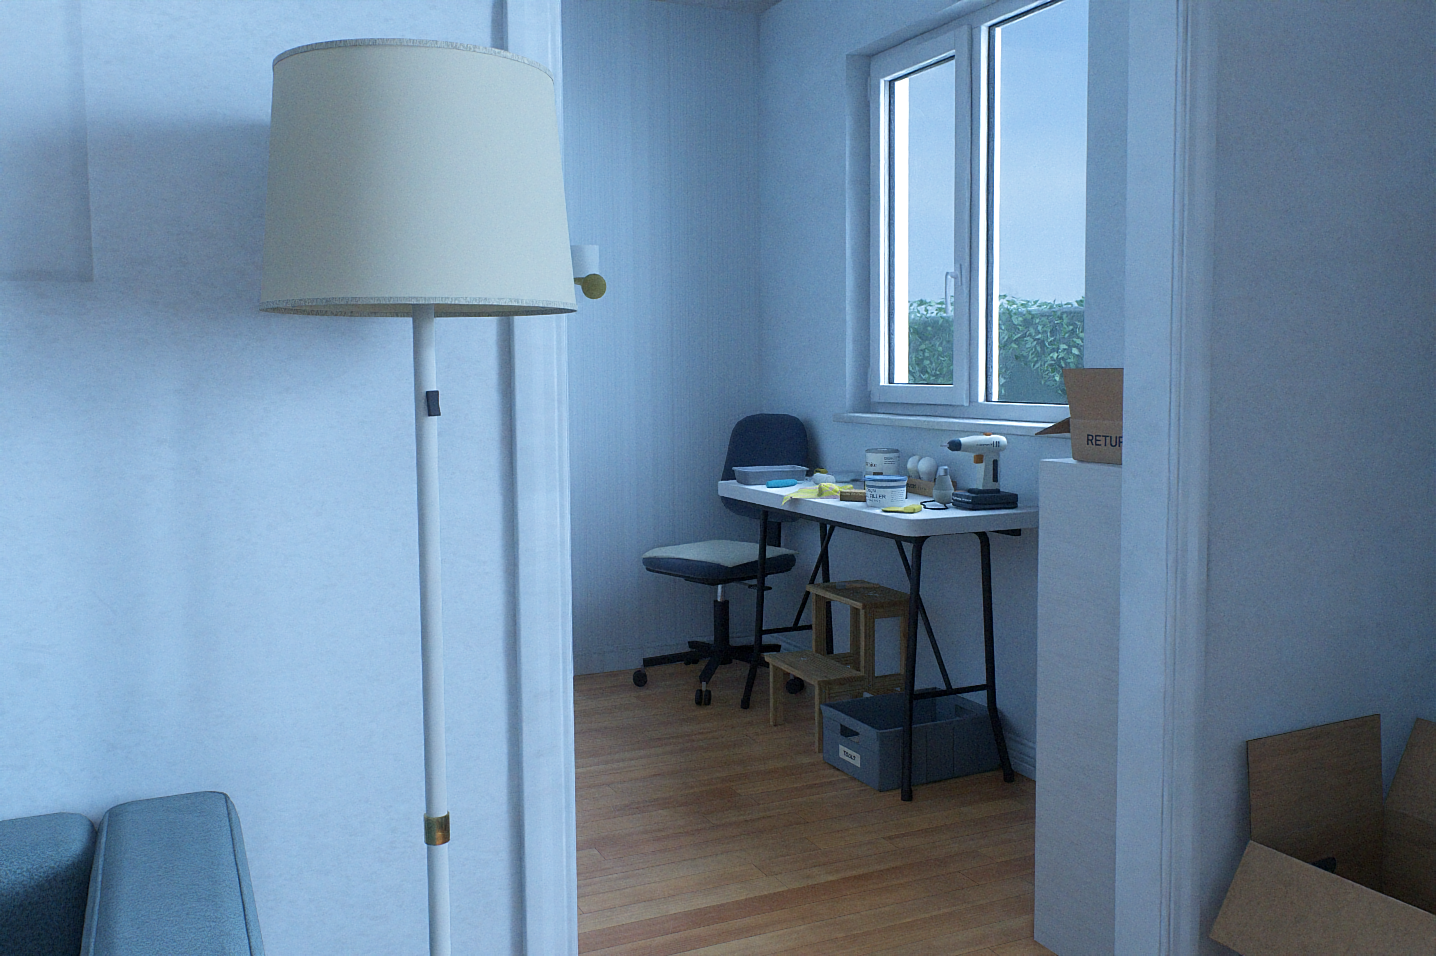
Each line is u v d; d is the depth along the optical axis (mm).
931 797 3250
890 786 3299
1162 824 2013
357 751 1456
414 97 1095
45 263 1288
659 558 4335
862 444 4160
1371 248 2134
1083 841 2296
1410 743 2201
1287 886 1939
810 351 4464
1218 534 2025
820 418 4416
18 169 1272
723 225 4718
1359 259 2124
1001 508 3278
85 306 1306
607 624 4623
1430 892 2114
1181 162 1927
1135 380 2025
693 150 4646
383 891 1480
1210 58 1927
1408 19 2136
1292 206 2047
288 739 1422
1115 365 3049
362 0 1404
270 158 1163
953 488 3360
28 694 1307
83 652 1326
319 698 1434
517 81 1152
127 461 1332
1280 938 1906
